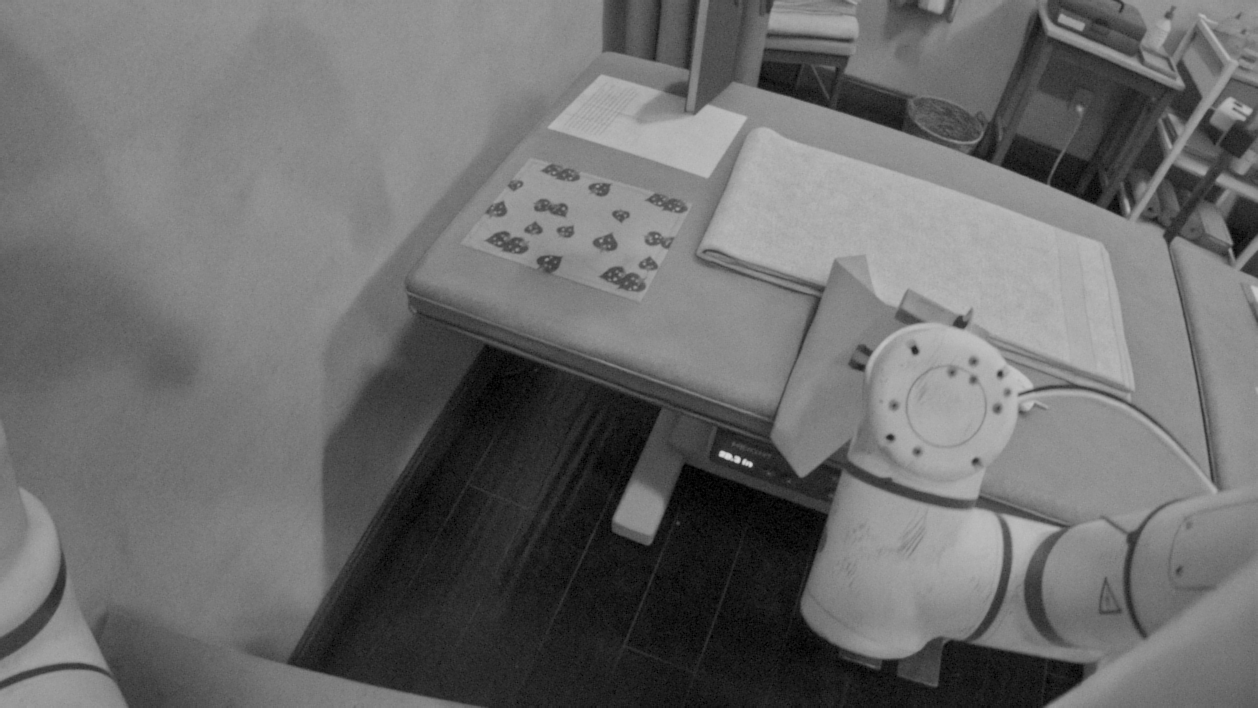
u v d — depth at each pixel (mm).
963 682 1308
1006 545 440
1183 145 1753
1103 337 923
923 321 623
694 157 1140
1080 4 1724
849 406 787
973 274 984
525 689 1284
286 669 649
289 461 1027
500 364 1754
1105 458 818
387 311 1178
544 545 1472
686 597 1417
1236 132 1190
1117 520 349
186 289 715
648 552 1474
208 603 904
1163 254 1095
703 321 923
